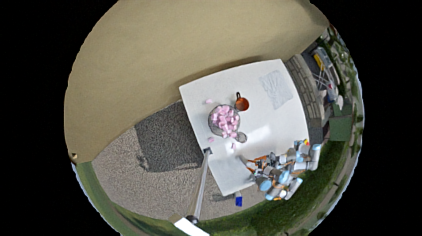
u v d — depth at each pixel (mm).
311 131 1653
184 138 1650
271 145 781
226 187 755
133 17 142
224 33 624
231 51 931
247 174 764
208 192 1576
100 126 749
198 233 84
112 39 159
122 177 1552
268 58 1359
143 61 540
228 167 770
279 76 826
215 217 1511
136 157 1613
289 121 796
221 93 811
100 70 254
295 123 794
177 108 1685
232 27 565
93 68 164
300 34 603
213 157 776
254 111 801
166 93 1249
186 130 1660
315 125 1483
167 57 657
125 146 1626
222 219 1514
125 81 583
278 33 676
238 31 628
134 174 1578
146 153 1624
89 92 252
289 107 805
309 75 1291
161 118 1672
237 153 778
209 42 690
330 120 1301
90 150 825
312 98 1398
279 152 776
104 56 203
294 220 528
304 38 681
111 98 597
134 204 1469
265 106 804
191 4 260
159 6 181
